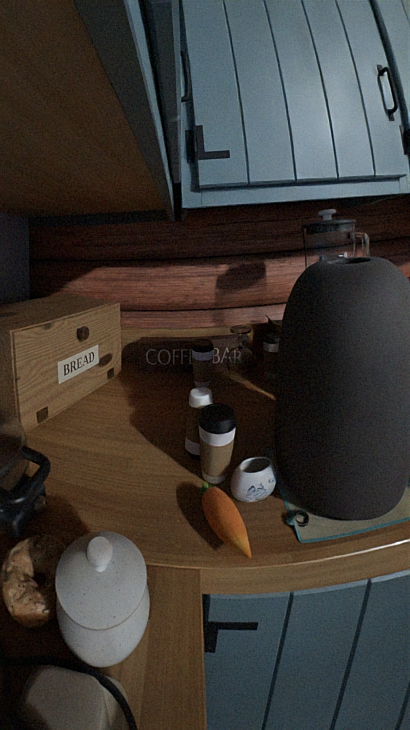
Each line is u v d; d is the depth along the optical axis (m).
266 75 0.542
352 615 0.152
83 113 0.227
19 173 0.399
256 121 0.538
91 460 0.395
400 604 0.136
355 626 0.147
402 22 0.455
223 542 0.224
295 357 0.293
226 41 0.571
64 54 0.150
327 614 0.162
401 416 0.177
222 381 0.652
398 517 0.165
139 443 0.442
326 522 0.203
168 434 0.463
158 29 0.136
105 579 0.144
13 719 0.061
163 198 0.450
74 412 0.547
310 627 0.164
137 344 0.847
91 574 0.148
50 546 0.209
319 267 0.317
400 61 0.453
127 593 0.135
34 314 0.597
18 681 0.096
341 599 0.161
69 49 0.146
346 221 0.460
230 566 0.192
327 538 0.184
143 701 0.091
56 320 0.563
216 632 0.192
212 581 0.191
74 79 0.177
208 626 0.196
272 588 0.173
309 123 0.508
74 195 0.593
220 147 0.552
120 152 0.330
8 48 0.138
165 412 0.542
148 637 0.135
